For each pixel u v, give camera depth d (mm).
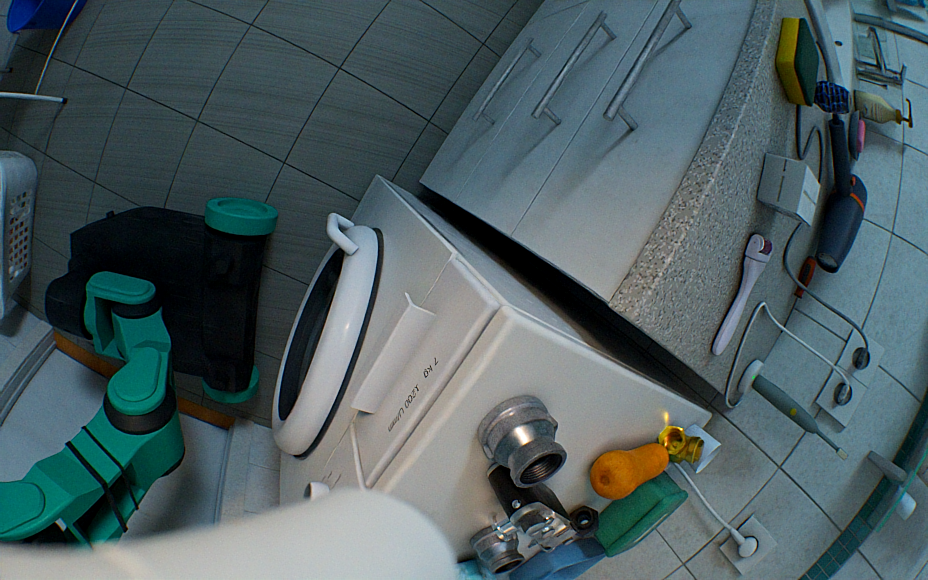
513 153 522
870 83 260
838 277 368
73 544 165
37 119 378
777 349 452
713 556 379
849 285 343
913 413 153
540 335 230
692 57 269
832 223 327
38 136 407
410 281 382
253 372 971
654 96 307
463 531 330
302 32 688
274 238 912
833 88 168
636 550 508
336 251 660
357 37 746
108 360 817
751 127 210
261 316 993
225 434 1082
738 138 209
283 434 459
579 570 514
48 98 346
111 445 291
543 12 707
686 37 282
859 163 331
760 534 326
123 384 351
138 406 346
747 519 367
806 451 331
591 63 434
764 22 176
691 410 410
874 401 242
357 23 726
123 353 532
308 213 919
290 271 970
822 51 198
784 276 356
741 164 222
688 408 400
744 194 239
